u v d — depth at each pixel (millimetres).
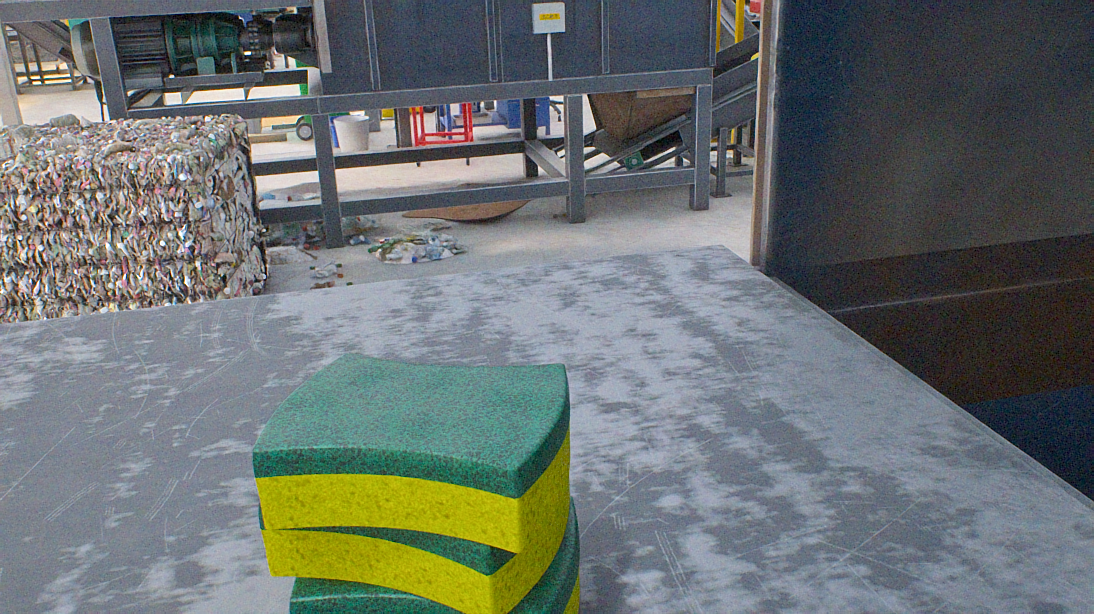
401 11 5256
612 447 426
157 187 3929
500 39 5430
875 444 420
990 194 653
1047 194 664
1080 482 768
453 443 270
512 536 264
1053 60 628
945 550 347
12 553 368
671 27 5631
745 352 515
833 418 443
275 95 11419
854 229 639
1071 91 640
